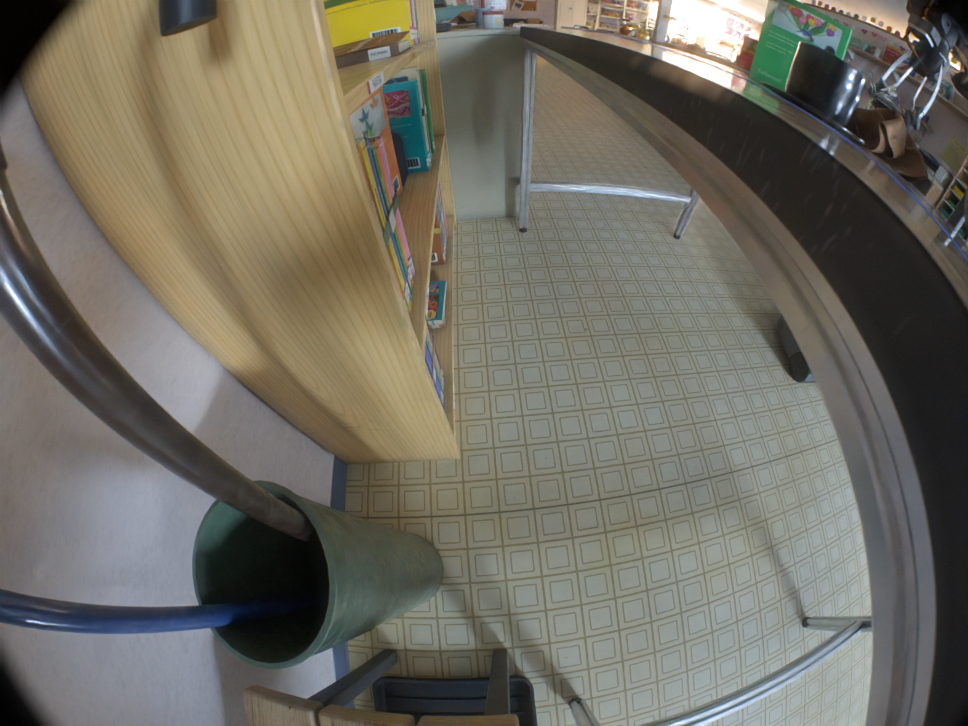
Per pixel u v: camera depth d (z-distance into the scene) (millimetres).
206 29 65
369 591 270
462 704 485
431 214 611
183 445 99
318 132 158
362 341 359
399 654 544
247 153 153
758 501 694
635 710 465
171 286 227
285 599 266
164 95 86
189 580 232
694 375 888
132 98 72
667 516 695
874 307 54
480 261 1118
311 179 187
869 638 408
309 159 173
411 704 479
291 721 170
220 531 241
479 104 839
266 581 297
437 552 653
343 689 314
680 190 1471
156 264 199
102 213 127
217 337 309
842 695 335
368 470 756
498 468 763
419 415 543
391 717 198
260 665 163
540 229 1217
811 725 317
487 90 797
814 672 415
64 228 95
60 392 113
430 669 530
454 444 683
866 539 57
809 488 695
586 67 239
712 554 640
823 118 159
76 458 125
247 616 205
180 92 92
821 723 307
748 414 821
